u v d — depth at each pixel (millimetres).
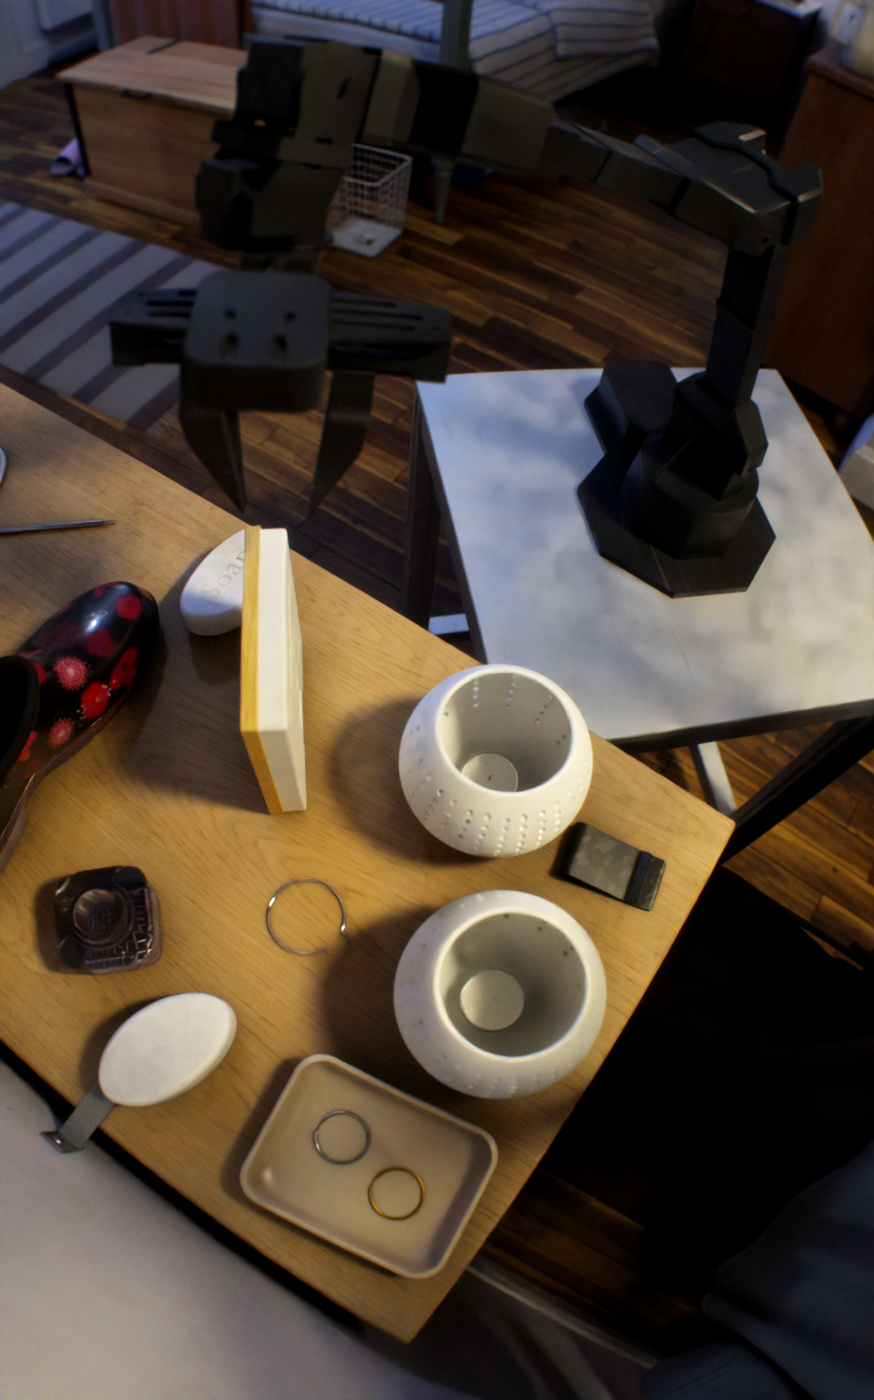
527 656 752
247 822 539
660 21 2370
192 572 622
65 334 1876
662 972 1009
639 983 508
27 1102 453
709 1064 533
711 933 1039
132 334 323
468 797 460
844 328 1611
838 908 1354
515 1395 479
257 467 1700
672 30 2498
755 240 417
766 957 1029
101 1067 438
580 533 818
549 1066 401
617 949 517
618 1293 1066
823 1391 271
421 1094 471
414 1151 452
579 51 1998
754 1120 925
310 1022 486
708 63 2552
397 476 1707
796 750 1484
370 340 322
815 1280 383
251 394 259
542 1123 467
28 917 500
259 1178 435
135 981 489
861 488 1755
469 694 550
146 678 580
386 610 616
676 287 2100
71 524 632
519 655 752
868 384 1682
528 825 468
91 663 529
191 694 577
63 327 1889
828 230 1448
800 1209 490
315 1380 324
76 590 610
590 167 351
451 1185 444
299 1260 422
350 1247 410
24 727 476
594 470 846
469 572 789
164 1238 396
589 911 527
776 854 1393
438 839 542
